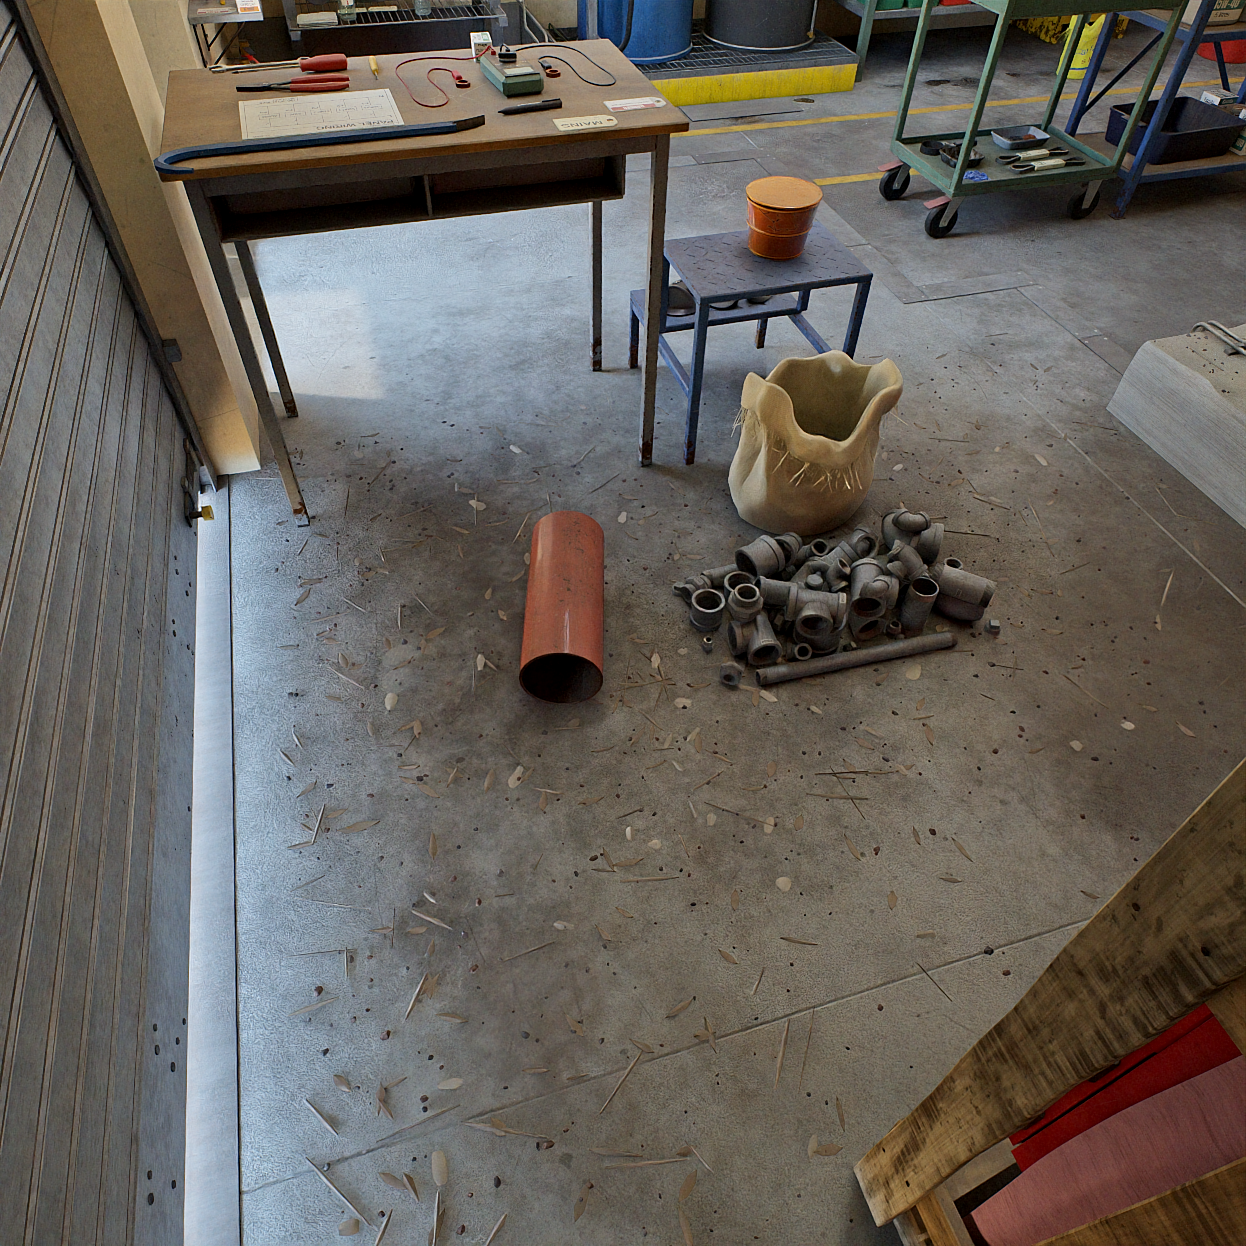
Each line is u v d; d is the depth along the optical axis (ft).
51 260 4.716
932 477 7.714
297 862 5.196
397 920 4.969
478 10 14.126
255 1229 3.993
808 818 5.441
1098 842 5.360
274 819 5.383
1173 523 7.350
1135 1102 2.425
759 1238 3.998
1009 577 6.891
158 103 6.486
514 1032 4.577
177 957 4.380
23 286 4.254
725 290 6.683
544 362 8.862
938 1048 4.554
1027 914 5.047
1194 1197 1.970
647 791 5.553
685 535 7.162
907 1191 3.536
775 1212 4.066
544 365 8.825
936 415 8.344
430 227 10.873
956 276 10.216
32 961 3.027
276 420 6.428
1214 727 5.951
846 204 11.505
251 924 4.941
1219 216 11.425
